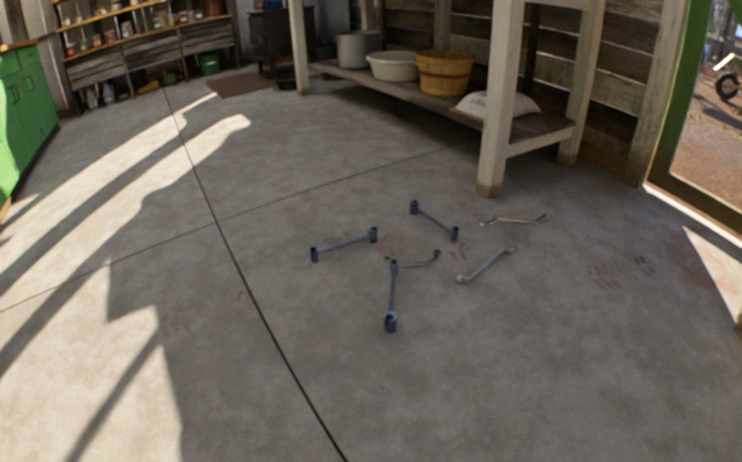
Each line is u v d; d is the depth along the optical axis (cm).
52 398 69.7
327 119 210.4
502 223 123.5
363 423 70.6
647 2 108.1
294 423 70.6
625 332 83.9
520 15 97.2
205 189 149.5
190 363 81.7
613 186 144.6
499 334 87.0
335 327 90.8
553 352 81.5
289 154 172.6
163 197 146.5
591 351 80.6
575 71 136.0
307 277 105.2
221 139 195.6
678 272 100.1
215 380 78.2
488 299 96.4
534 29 157.8
